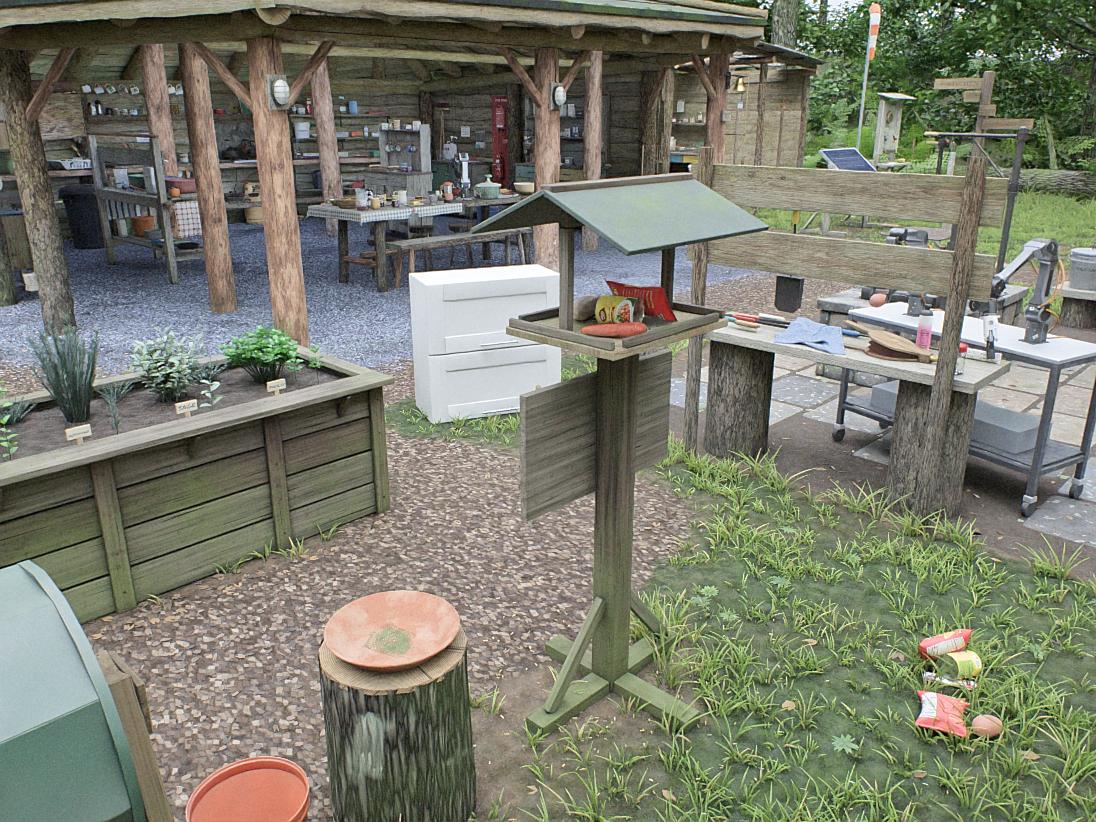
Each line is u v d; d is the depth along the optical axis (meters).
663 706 2.431
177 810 2.121
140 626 2.874
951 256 3.225
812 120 19.053
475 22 6.469
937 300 5.117
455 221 13.201
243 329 6.746
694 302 4.000
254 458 3.203
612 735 2.353
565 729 2.358
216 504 3.134
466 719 2.023
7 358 5.962
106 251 9.476
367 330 6.718
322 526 3.495
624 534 2.408
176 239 9.277
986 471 4.094
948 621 2.901
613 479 2.332
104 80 11.170
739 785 2.200
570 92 11.962
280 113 5.629
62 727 1.060
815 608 2.901
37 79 10.917
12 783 1.020
